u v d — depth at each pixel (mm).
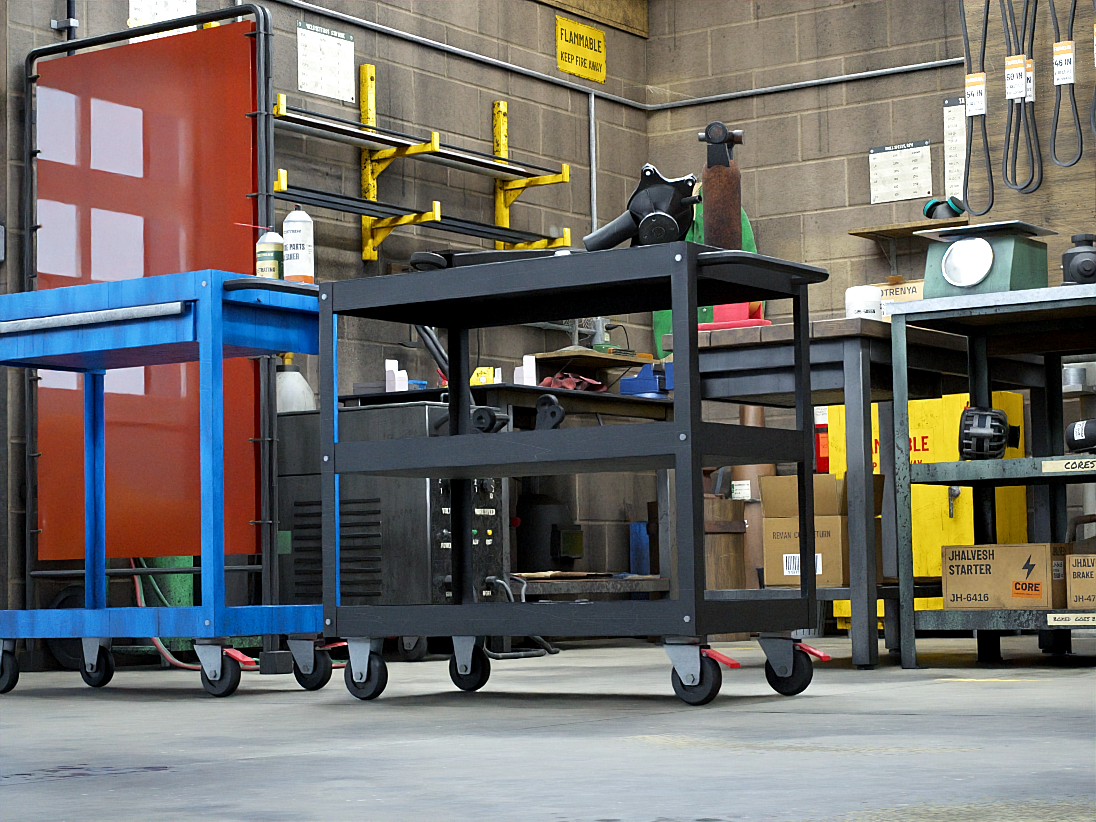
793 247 9299
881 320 5945
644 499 9526
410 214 8061
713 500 8479
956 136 8918
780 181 9348
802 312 4550
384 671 4608
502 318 4986
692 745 3169
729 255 4196
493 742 3323
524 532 8271
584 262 4321
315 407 7446
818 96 9269
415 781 2686
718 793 2461
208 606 4841
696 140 9581
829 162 9226
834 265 9191
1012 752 2948
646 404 8148
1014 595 5632
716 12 9557
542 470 4691
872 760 2863
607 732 3495
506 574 7381
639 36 9701
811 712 3912
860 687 4765
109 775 2861
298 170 7826
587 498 9175
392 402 7868
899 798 2367
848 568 5909
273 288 4922
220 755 3169
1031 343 6037
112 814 2359
